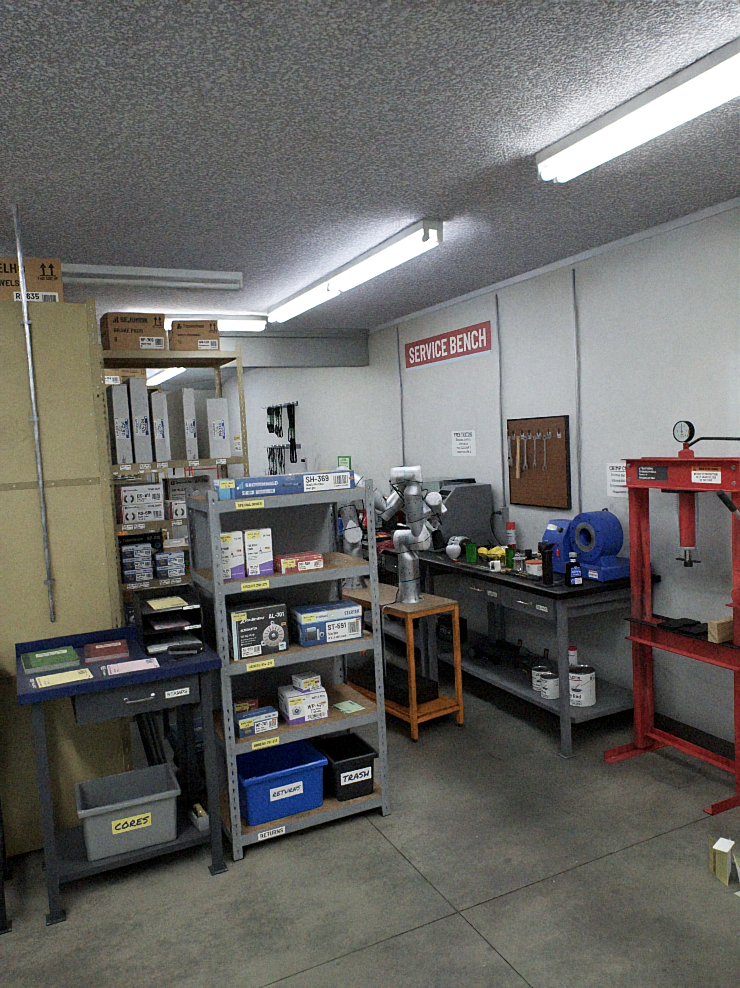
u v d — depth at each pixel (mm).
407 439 6625
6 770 3169
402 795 3621
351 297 5484
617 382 4294
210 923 2729
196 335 4926
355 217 3495
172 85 2126
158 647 3119
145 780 3259
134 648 3179
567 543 4256
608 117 2464
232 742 3095
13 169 2688
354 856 3115
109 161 2661
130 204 3140
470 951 2510
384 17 1838
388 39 1941
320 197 3180
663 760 3847
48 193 2955
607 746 4049
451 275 4900
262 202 3205
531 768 3836
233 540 3118
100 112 2272
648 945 2493
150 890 2952
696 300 3762
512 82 2218
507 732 4307
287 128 2460
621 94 2338
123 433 4691
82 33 1838
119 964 2537
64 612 3238
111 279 4167
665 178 3170
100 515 3282
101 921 2774
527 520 5161
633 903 2715
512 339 5143
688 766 3766
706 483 3407
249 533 3153
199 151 2613
